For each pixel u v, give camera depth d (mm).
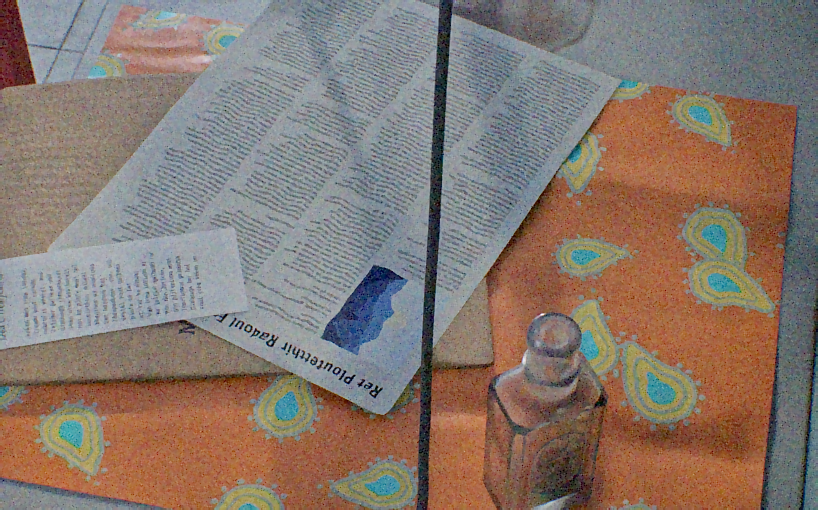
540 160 988
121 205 970
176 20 1068
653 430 878
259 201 971
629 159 994
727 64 1043
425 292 757
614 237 959
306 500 855
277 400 891
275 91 1019
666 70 1040
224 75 1027
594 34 1059
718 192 973
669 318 923
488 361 900
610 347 910
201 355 903
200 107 1011
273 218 963
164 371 897
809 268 945
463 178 977
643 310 927
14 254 946
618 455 870
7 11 1345
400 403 891
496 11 1071
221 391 894
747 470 864
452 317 919
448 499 855
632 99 1024
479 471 865
